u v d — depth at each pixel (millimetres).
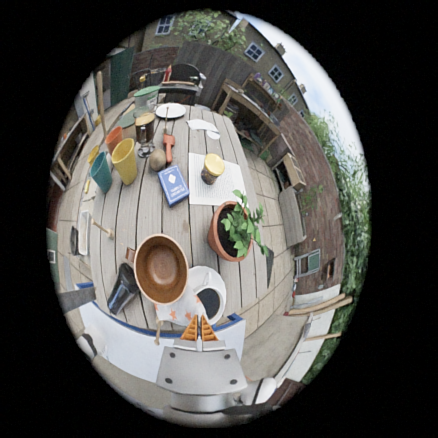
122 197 213
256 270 330
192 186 308
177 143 332
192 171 322
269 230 1506
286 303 1374
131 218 216
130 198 225
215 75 800
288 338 391
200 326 98
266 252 166
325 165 681
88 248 281
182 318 141
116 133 159
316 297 726
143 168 260
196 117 424
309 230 1431
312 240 1311
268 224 1530
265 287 330
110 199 191
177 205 278
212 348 60
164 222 253
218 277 254
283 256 1567
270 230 1522
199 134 389
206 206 312
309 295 1014
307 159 1275
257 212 190
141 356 119
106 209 179
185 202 289
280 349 324
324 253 848
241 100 914
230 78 835
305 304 976
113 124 730
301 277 1476
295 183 1485
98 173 111
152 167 246
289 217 1636
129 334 154
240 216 178
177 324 193
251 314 1018
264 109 1064
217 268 278
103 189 164
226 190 357
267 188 1797
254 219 193
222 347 61
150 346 182
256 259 341
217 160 291
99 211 161
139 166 254
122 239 192
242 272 305
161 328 171
